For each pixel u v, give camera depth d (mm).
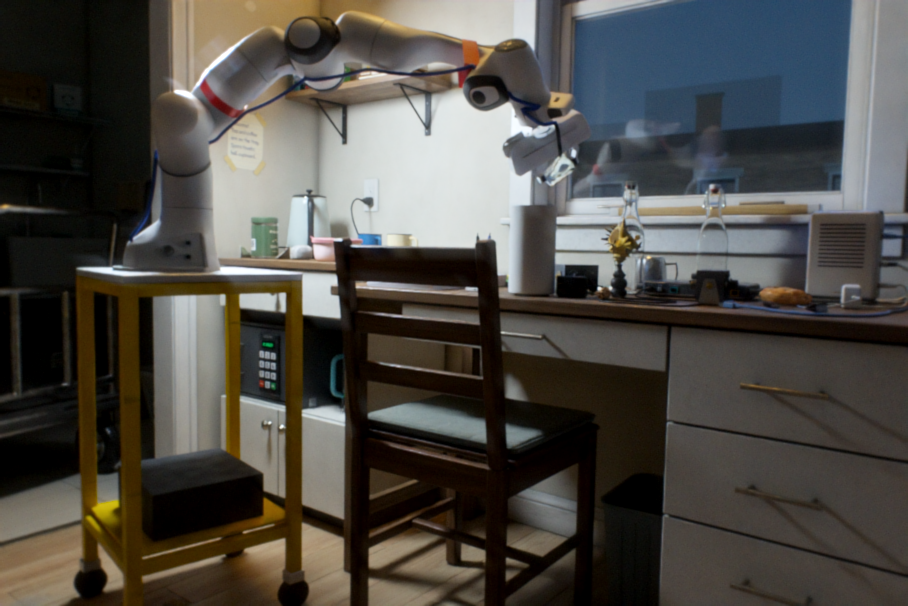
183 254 1541
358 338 1513
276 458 2197
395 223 2459
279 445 2184
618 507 1542
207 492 1545
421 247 1353
